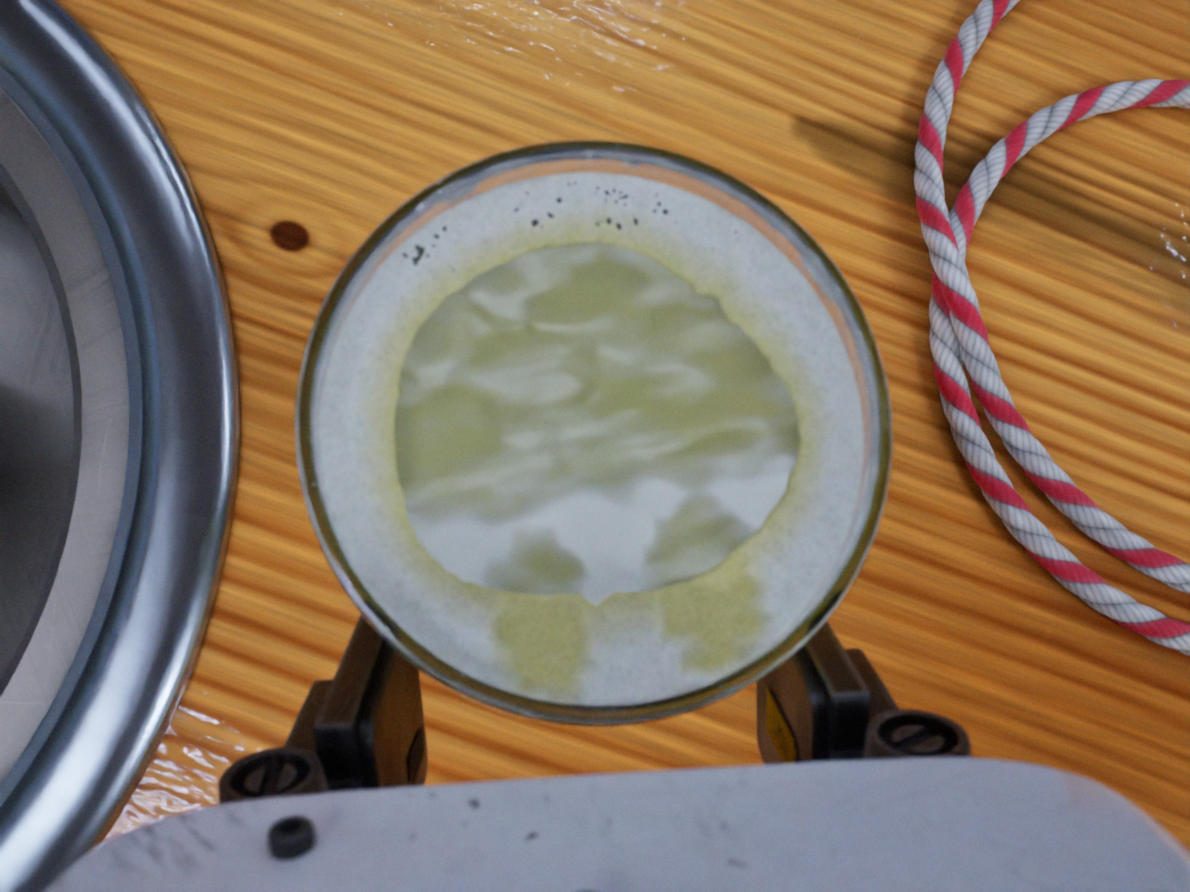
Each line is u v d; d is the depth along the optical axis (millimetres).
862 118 319
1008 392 294
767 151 314
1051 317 311
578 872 79
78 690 265
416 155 305
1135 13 335
